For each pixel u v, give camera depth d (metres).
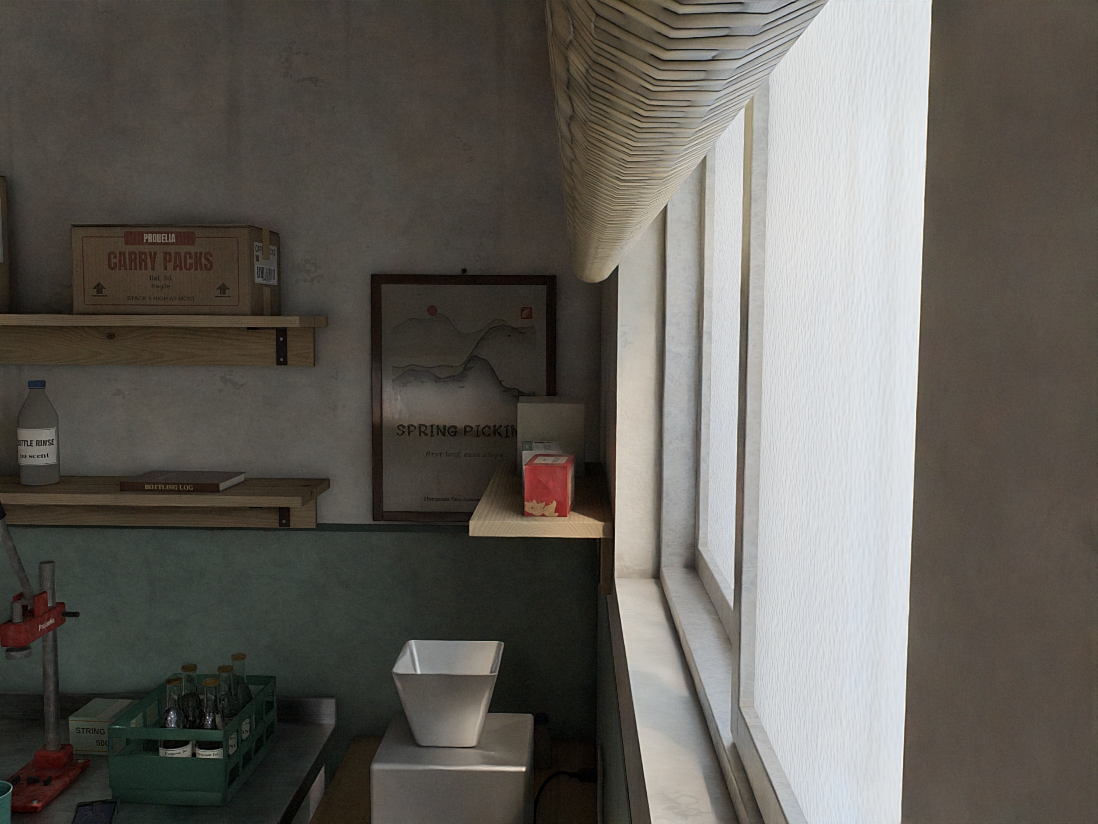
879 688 0.457
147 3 2.231
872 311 0.473
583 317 2.260
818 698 0.570
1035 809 0.124
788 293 0.661
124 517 2.314
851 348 0.509
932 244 0.162
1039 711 0.123
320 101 2.237
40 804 1.920
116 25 2.237
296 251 2.267
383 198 2.251
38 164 2.268
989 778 0.138
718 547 1.227
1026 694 0.127
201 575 2.336
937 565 0.158
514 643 2.327
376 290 2.248
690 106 0.223
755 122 0.736
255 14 2.226
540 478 1.451
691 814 0.728
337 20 2.221
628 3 0.162
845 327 0.520
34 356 2.289
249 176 2.256
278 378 2.292
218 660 2.352
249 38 2.230
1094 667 0.110
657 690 0.972
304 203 2.257
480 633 2.327
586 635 2.320
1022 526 0.128
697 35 0.167
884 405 0.454
